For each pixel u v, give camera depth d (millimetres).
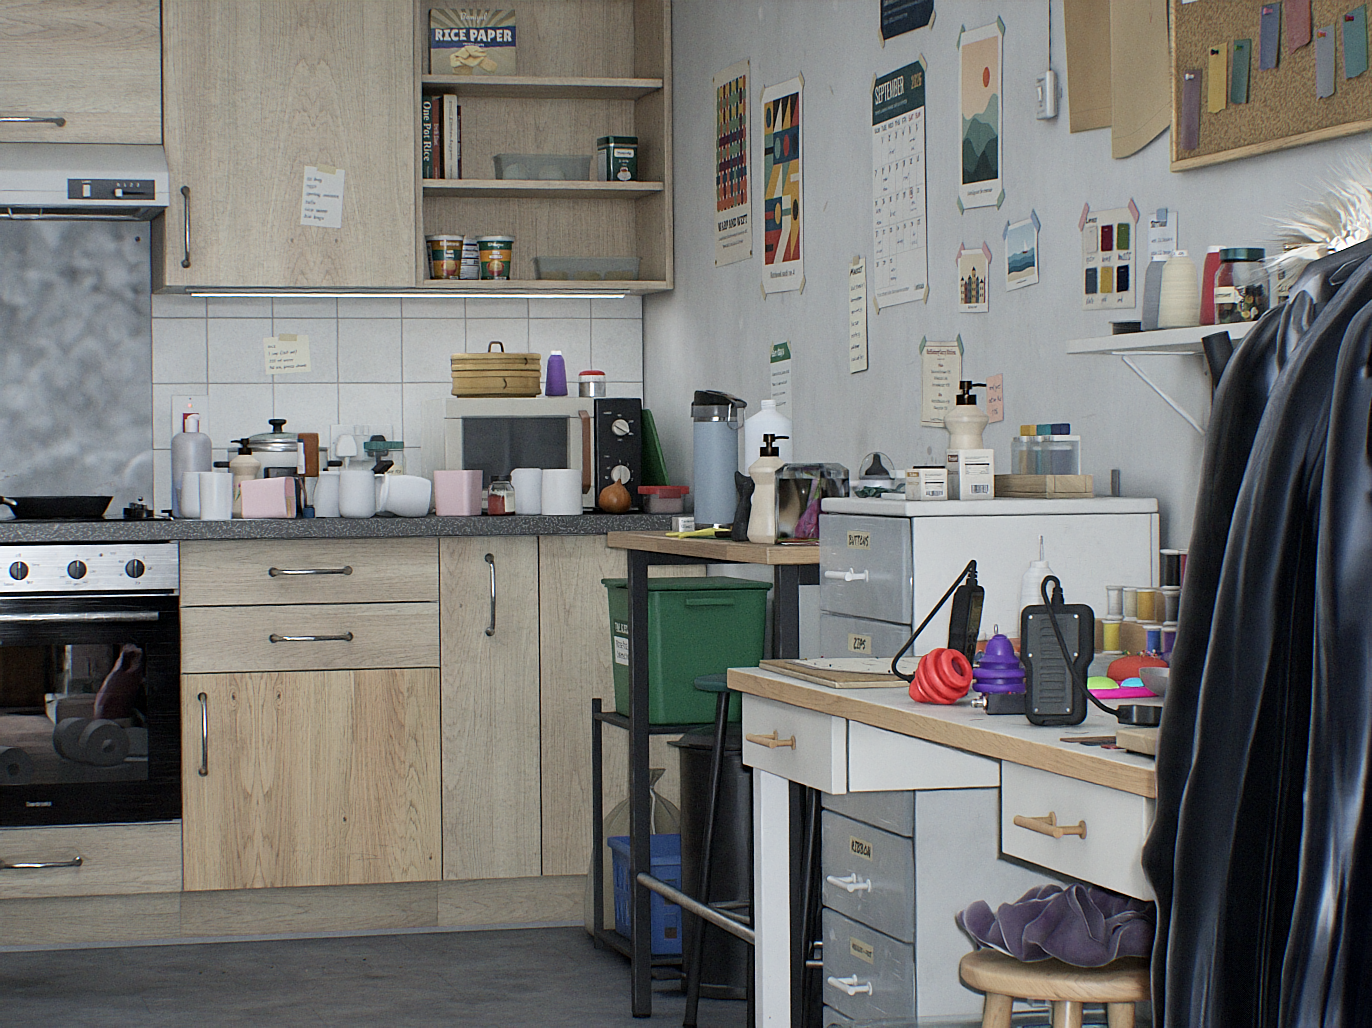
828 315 6215
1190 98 4487
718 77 6972
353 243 7167
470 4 7540
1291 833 1872
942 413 5567
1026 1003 4570
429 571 6968
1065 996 3593
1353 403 1818
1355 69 3990
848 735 3983
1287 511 1872
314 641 6909
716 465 5700
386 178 7183
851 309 6067
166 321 7388
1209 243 4470
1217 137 4405
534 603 7027
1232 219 4394
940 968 4537
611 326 7648
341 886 6997
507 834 7021
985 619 4545
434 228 7527
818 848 5369
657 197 7434
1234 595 1882
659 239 7421
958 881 4542
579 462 7232
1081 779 3148
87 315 7342
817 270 6282
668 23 7358
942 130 5554
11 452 7305
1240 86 4327
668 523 7060
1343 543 1803
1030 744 3280
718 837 6145
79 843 6792
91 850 6799
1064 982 3594
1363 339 1823
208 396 7405
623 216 7639
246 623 6872
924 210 5644
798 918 5006
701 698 6454
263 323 7443
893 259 5819
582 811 7061
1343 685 1778
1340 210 2027
